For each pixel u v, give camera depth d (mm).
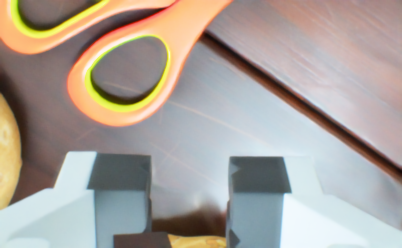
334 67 300
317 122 310
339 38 296
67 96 318
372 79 301
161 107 315
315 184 123
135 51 307
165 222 335
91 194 119
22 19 307
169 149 322
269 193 120
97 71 312
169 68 300
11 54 313
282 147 316
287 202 119
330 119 310
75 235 118
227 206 139
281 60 302
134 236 89
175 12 291
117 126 320
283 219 121
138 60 308
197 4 289
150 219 136
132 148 324
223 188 326
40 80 316
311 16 294
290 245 121
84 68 304
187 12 291
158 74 310
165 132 319
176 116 316
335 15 293
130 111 309
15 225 106
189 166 324
